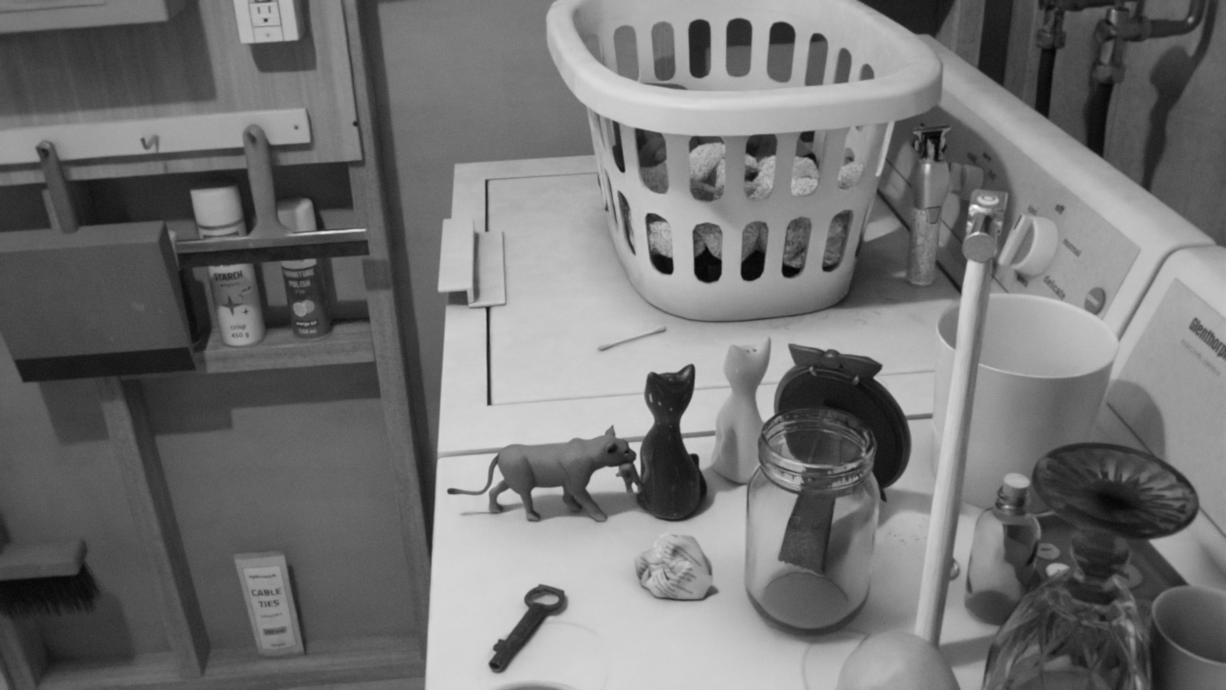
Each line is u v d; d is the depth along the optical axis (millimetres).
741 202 1008
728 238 1032
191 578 1906
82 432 1759
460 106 1572
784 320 1096
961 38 1515
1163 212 946
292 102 1461
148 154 1475
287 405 1770
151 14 1278
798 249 1061
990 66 1614
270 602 1897
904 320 1088
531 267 1218
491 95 1569
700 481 840
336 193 1615
